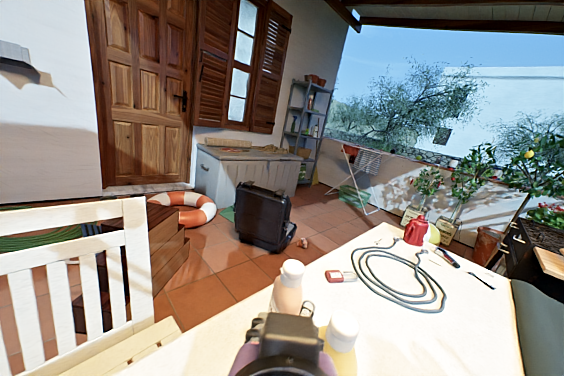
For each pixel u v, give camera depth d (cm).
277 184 288.5
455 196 261.5
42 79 160.0
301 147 375.1
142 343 57.3
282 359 10.5
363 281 55.2
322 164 426.1
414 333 43.8
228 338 35.1
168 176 254.3
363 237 80.4
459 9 266.6
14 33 146.0
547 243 97.7
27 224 42.3
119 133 208.4
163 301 117.8
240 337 35.7
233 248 175.3
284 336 11.2
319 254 192.8
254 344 13.9
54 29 156.3
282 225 160.2
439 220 266.9
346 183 393.5
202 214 191.3
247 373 10.0
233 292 133.3
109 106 196.7
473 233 274.7
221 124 257.6
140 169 231.3
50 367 48.1
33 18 149.1
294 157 293.6
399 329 43.9
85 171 193.0
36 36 152.3
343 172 395.7
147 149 229.4
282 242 177.2
